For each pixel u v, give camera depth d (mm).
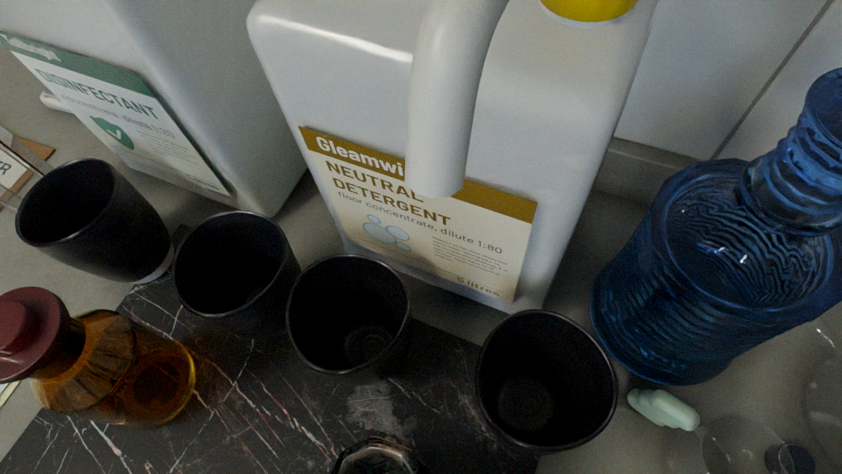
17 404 408
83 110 403
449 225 301
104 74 327
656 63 347
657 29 325
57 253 367
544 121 201
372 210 330
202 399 396
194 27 306
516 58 200
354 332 405
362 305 395
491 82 201
